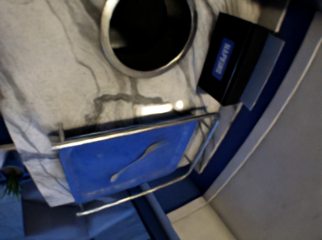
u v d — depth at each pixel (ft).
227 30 0.993
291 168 1.226
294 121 1.173
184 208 2.073
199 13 0.950
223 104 1.175
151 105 1.271
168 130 1.500
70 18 0.652
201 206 2.150
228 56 1.043
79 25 0.693
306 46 0.953
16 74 0.666
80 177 1.315
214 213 2.112
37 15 0.567
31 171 1.070
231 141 1.788
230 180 1.859
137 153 1.492
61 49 0.720
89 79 0.899
